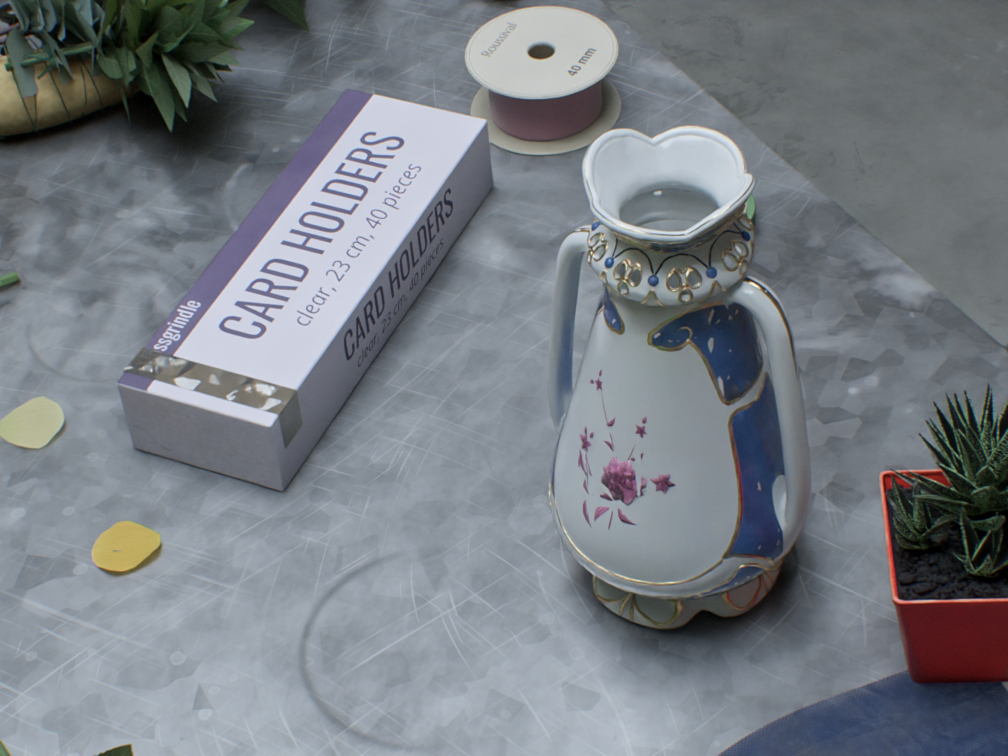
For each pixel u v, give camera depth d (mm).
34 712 1135
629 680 1123
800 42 2933
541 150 1405
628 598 1141
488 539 1192
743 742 1091
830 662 1122
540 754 1096
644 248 994
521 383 1269
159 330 1246
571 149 1403
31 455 1258
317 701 1128
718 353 1038
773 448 1085
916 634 1069
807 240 1333
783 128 2817
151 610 1175
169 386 1216
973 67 2873
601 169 1015
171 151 1432
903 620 1060
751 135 1403
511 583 1171
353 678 1136
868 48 2914
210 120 1451
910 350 1265
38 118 1433
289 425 1210
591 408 1074
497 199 1378
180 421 1220
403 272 1296
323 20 1516
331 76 1473
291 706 1127
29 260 1371
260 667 1145
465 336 1298
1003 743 1080
